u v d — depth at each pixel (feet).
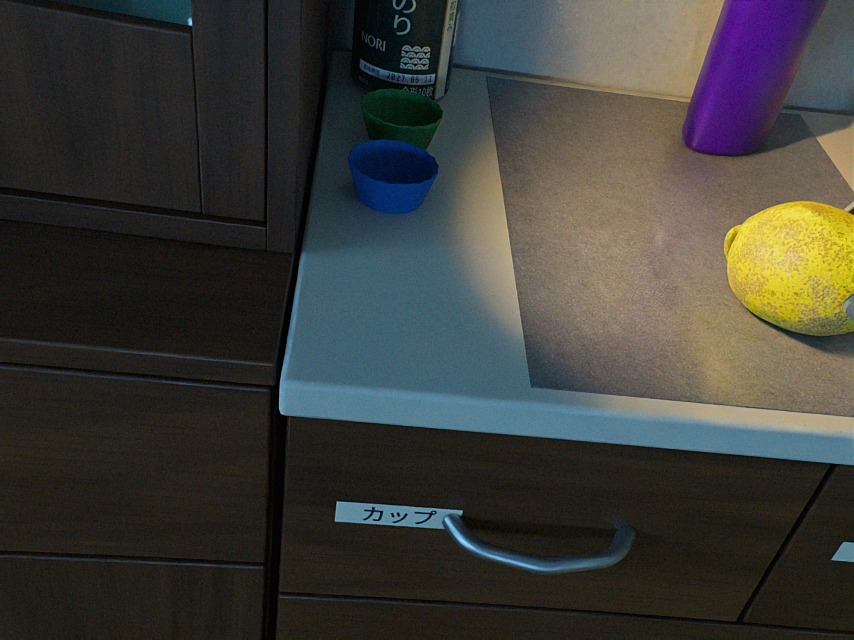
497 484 1.752
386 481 1.735
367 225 1.898
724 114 2.300
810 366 1.757
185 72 1.547
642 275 1.911
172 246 1.735
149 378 1.548
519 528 1.842
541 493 1.774
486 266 1.853
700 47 2.605
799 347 1.799
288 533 1.824
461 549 1.879
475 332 1.683
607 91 2.610
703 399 1.633
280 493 2.072
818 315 1.706
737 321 1.836
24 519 1.763
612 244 1.987
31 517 1.760
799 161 2.437
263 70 1.545
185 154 1.643
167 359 1.518
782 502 1.814
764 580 1.997
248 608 1.982
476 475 1.733
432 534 1.844
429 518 1.809
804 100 2.724
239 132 1.614
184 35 1.508
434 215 1.970
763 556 1.926
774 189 2.296
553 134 2.347
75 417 1.596
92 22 1.493
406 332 1.651
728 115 2.301
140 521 1.781
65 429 1.614
